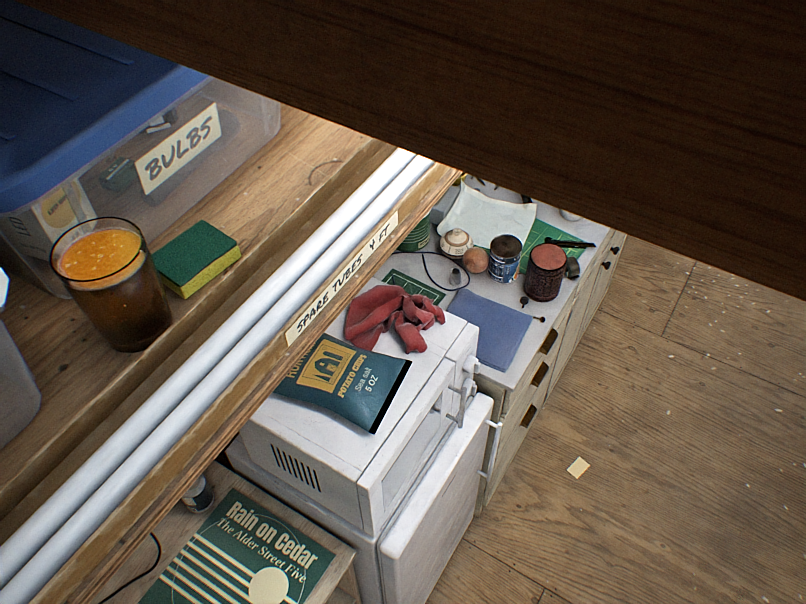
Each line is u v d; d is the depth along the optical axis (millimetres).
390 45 288
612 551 2279
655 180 263
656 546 2289
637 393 2677
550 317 1786
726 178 246
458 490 1787
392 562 1477
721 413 2617
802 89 212
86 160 579
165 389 584
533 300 1824
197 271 682
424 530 1590
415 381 1412
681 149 248
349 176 796
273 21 316
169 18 355
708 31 215
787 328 2879
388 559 1478
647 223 279
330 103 333
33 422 598
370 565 1601
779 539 2302
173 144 692
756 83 218
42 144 566
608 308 2957
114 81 626
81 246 596
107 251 592
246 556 1522
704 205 259
